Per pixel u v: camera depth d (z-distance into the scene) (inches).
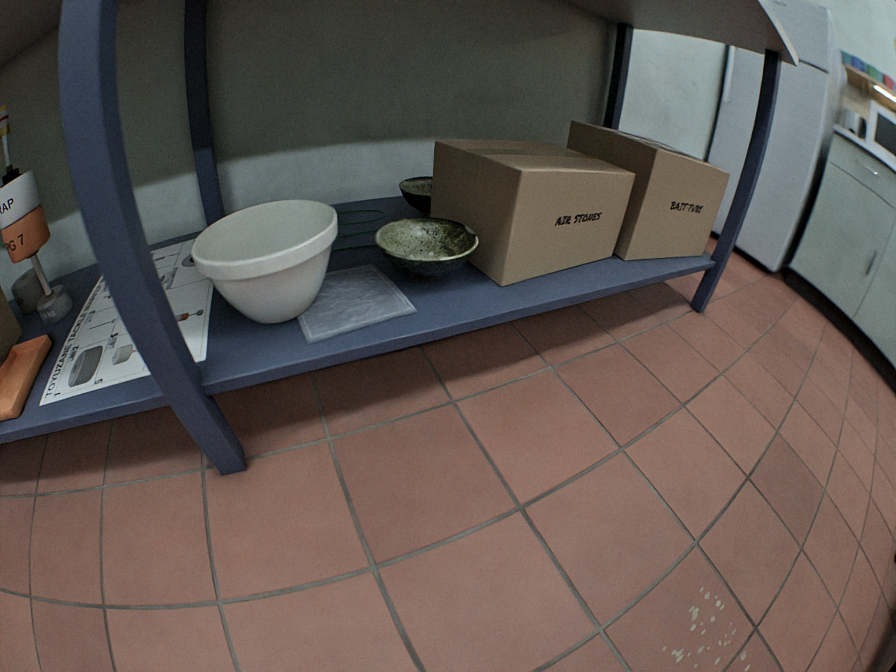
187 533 13.10
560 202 18.86
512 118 33.42
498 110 32.25
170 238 26.17
